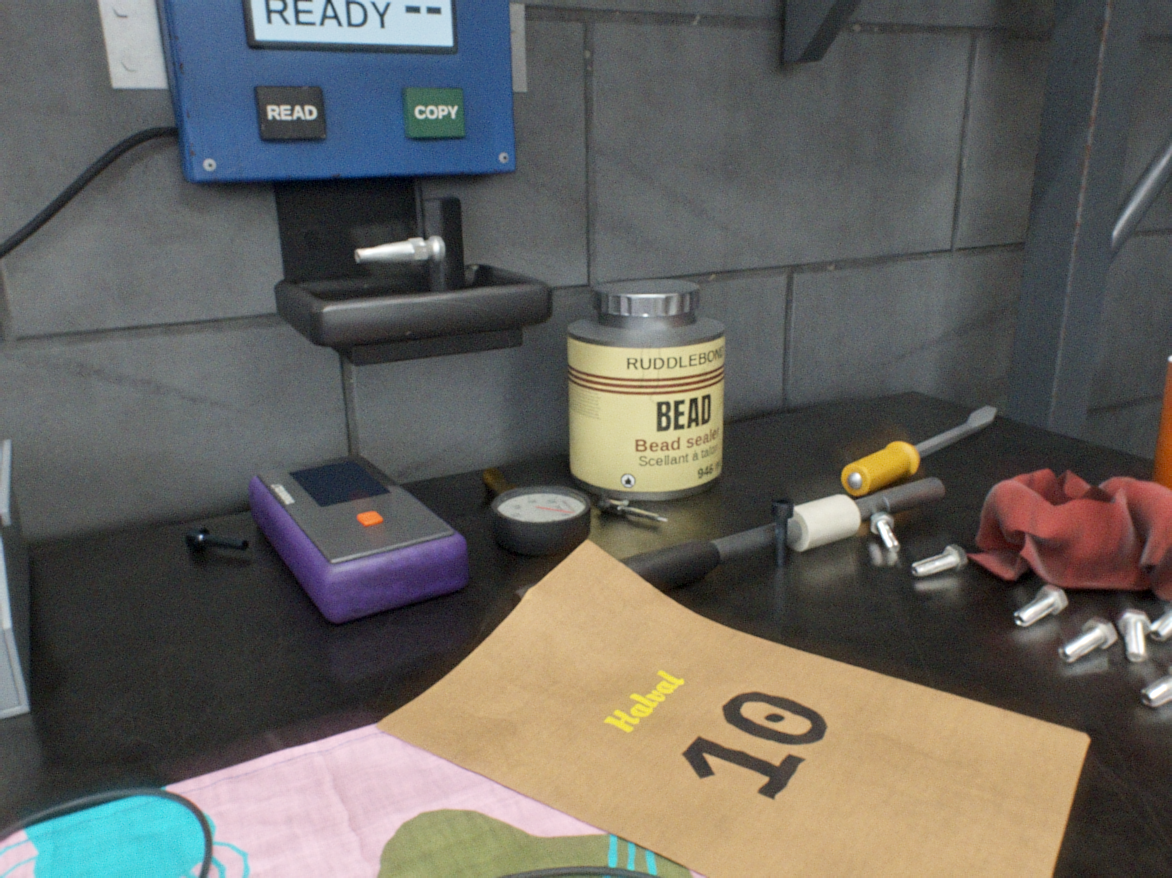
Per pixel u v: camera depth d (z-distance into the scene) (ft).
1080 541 1.638
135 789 1.161
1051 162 2.647
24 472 1.997
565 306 2.487
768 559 1.790
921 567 1.696
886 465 2.080
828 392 3.002
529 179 2.349
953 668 1.419
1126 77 2.541
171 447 2.120
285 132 1.863
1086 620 1.552
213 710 1.345
